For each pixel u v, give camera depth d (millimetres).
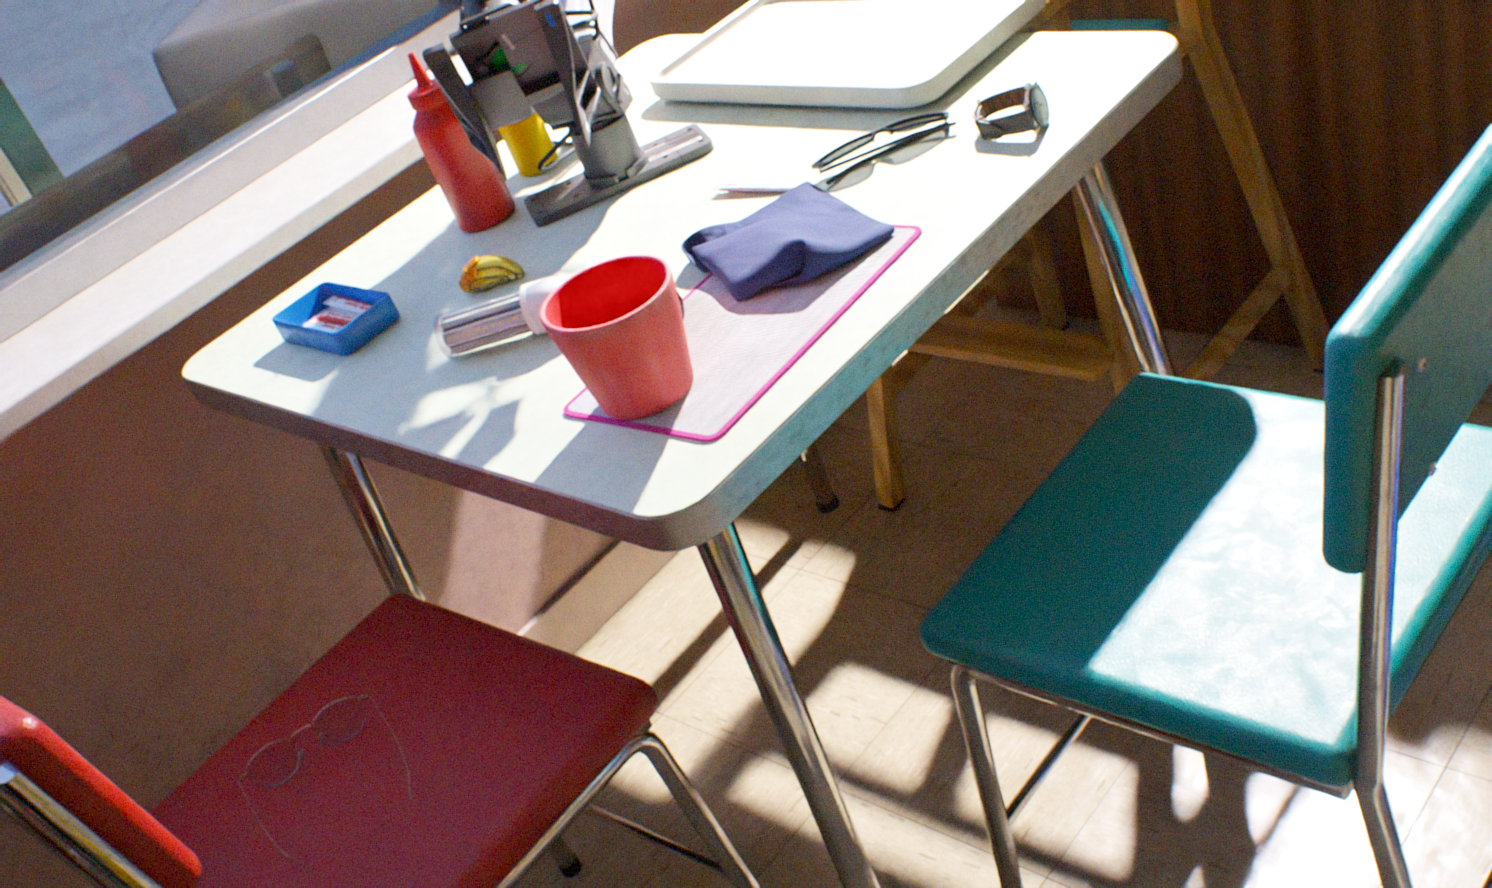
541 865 1895
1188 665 1181
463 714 1410
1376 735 1045
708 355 1247
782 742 1319
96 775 1009
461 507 2040
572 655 1434
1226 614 1211
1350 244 2089
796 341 1221
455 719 1408
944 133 1453
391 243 1670
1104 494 1375
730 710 2013
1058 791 1735
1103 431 1450
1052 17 1652
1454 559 1185
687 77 1745
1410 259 899
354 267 1648
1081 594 1281
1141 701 1175
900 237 1307
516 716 1384
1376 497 919
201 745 1824
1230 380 2244
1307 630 1171
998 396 2397
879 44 1640
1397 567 1194
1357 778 1080
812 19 1770
